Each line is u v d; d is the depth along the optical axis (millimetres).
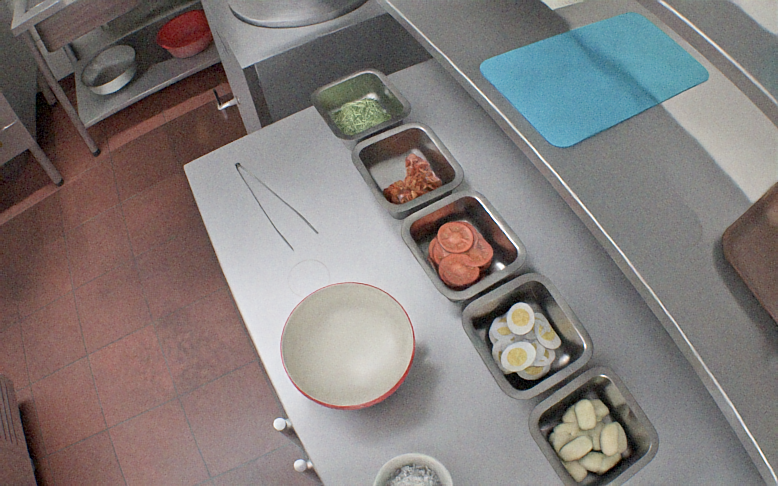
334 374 815
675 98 869
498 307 846
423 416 794
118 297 1845
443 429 781
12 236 2038
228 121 2265
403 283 915
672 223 733
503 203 986
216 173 1070
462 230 925
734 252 694
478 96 901
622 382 730
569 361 814
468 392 809
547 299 831
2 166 2119
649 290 683
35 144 1930
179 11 2486
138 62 2286
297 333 825
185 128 2268
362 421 796
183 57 2246
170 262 1909
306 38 1172
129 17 2418
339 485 745
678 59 921
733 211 736
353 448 774
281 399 822
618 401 733
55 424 1584
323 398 778
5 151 1834
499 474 737
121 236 1988
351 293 842
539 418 732
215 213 1017
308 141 1095
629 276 716
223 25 1235
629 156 802
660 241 719
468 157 1047
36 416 1598
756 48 439
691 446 720
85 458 1521
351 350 834
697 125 833
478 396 805
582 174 788
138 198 2082
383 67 1343
